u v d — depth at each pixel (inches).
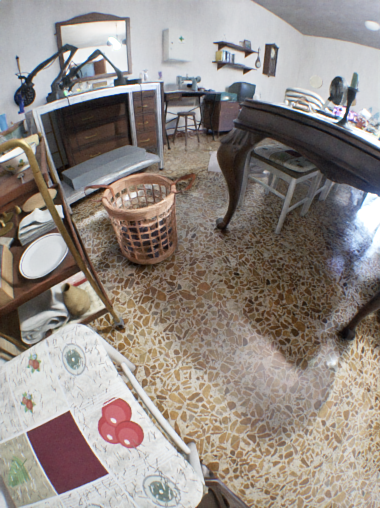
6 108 43.10
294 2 42.43
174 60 69.86
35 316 22.34
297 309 35.36
